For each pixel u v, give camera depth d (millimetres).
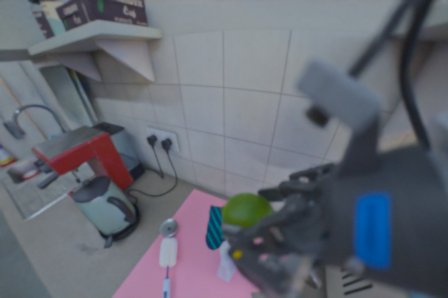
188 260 407
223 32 292
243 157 468
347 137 309
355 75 57
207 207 571
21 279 871
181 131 515
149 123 564
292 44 258
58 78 559
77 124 922
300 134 354
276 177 460
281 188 167
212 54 328
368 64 53
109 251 411
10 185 604
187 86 404
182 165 629
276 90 320
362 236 54
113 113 637
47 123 1719
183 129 505
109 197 383
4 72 1260
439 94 161
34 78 1495
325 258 69
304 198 117
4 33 322
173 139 542
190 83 395
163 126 539
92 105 683
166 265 371
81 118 670
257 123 385
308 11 223
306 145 362
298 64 273
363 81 242
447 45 155
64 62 415
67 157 394
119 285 341
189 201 592
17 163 756
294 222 97
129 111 576
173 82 414
